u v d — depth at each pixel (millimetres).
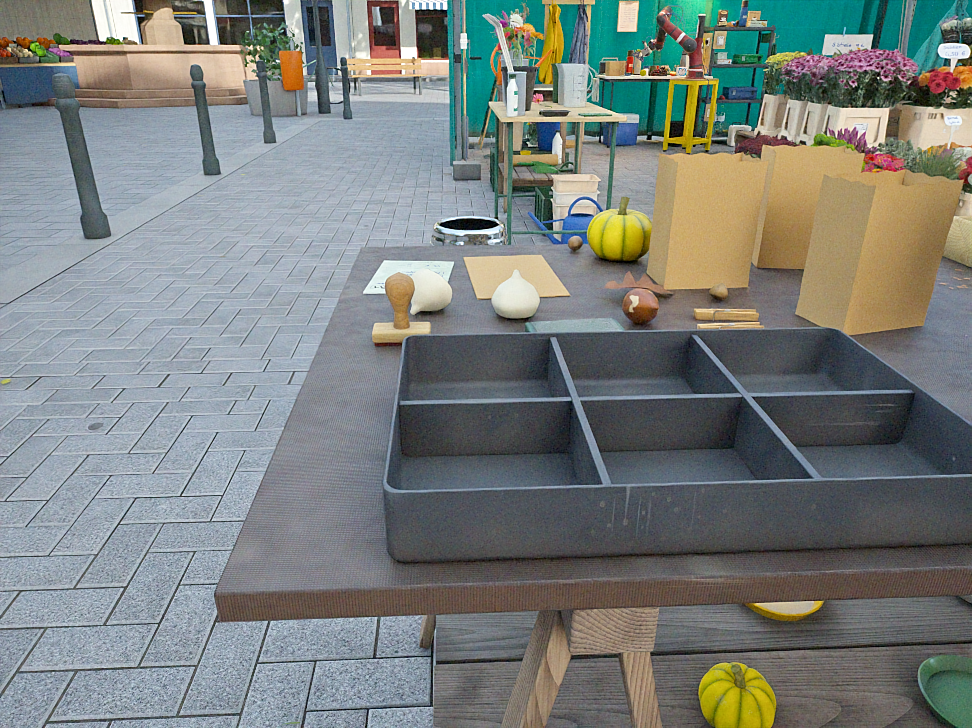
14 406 2236
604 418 528
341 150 7812
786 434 542
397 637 1362
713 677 866
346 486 505
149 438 2053
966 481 421
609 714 891
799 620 1037
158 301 3172
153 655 1321
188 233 4323
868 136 4892
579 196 3968
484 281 940
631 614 468
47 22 15823
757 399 528
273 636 1363
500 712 894
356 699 1231
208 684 1261
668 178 895
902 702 907
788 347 647
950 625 1028
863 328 773
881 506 425
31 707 1216
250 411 2207
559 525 419
